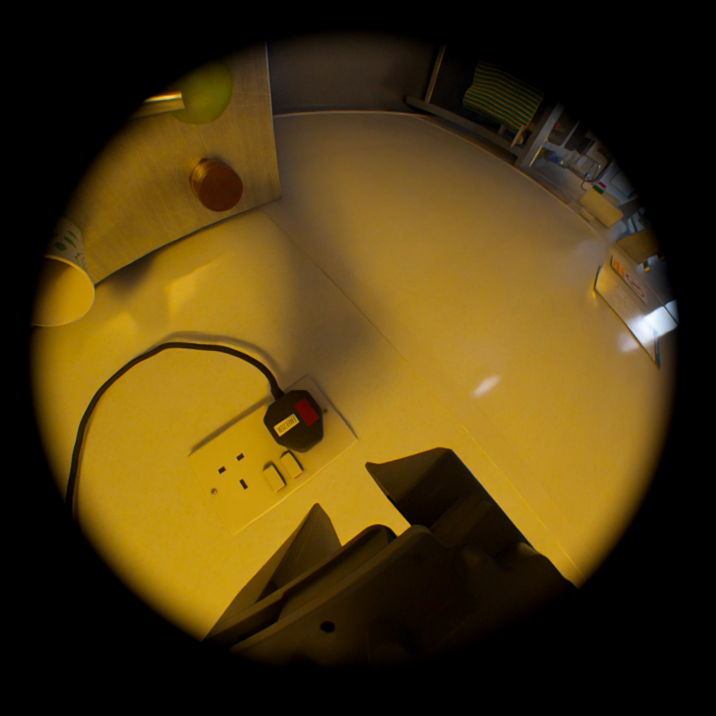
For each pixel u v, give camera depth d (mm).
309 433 173
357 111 808
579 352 309
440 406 234
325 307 270
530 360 282
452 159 634
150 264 266
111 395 184
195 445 182
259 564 148
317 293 277
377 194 415
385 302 286
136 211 189
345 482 190
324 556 75
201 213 250
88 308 147
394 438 213
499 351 279
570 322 339
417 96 985
